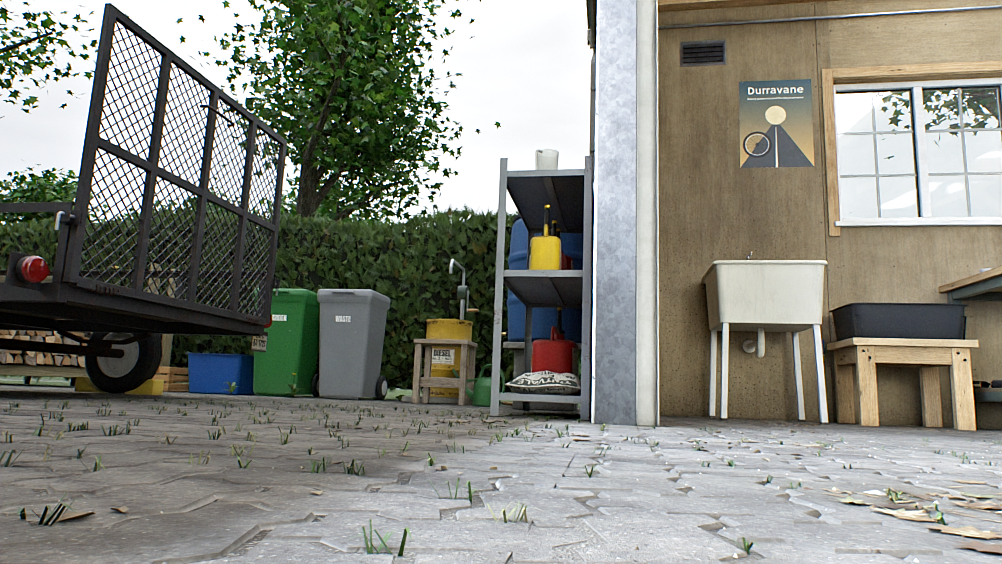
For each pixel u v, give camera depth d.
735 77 4.280
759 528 0.543
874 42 4.162
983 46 4.041
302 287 6.103
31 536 0.425
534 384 2.776
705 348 4.022
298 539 0.453
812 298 3.405
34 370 5.763
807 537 0.515
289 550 0.416
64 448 0.963
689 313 4.074
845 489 0.812
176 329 4.046
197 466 0.812
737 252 4.087
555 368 3.286
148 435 1.220
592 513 0.583
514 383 2.791
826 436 2.123
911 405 3.770
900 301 3.874
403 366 5.747
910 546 0.496
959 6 4.108
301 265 6.080
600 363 2.435
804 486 0.826
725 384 3.429
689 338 4.048
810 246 4.017
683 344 4.048
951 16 4.106
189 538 0.436
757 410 3.909
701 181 4.202
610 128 2.584
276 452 1.000
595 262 2.511
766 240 4.068
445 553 0.427
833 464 1.147
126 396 3.684
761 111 4.210
